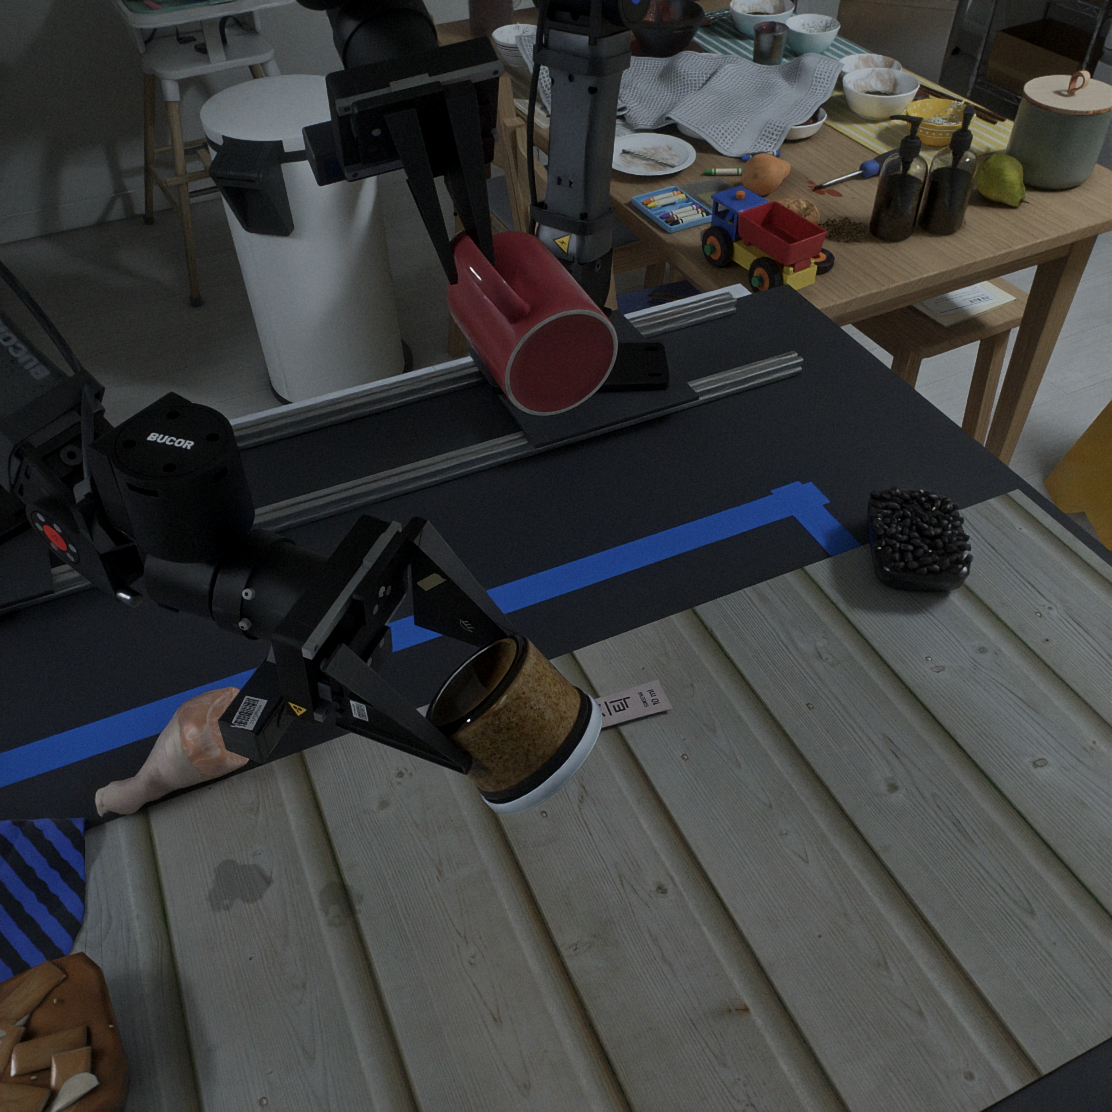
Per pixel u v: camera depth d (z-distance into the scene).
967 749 0.779
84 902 0.705
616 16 0.827
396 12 0.605
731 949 0.673
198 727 0.736
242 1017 0.649
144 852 0.731
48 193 3.165
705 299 1.206
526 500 0.993
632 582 0.913
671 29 2.091
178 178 2.760
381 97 0.575
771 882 0.706
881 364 1.141
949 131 1.807
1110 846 0.721
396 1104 0.611
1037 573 0.908
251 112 2.132
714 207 1.546
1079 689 0.817
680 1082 0.617
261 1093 0.617
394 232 3.208
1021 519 0.957
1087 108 1.632
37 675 0.850
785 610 0.882
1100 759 0.771
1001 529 0.948
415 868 0.718
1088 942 0.673
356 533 0.570
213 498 0.516
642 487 1.003
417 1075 0.622
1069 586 0.896
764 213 1.520
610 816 0.744
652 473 1.018
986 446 2.120
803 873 0.710
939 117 1.850
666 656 0.848
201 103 3.192
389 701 0.525
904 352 2.025
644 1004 0.649
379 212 2.343
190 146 3.120
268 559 0.557
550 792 0.550
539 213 0.951
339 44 0.619
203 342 2.789
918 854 0.719
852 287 1.529
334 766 0.778
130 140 3.170
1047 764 0.769
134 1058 0.633
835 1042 0.632
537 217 0.956
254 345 2.775
